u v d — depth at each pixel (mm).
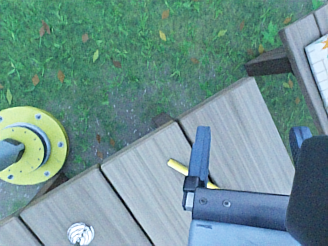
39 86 963
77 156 1042
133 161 315
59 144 965
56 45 944
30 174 983
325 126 695
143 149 314
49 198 307
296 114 1167
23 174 979
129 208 329
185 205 133
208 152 167
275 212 111
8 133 879
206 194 126
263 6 1041
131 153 312
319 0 1073
